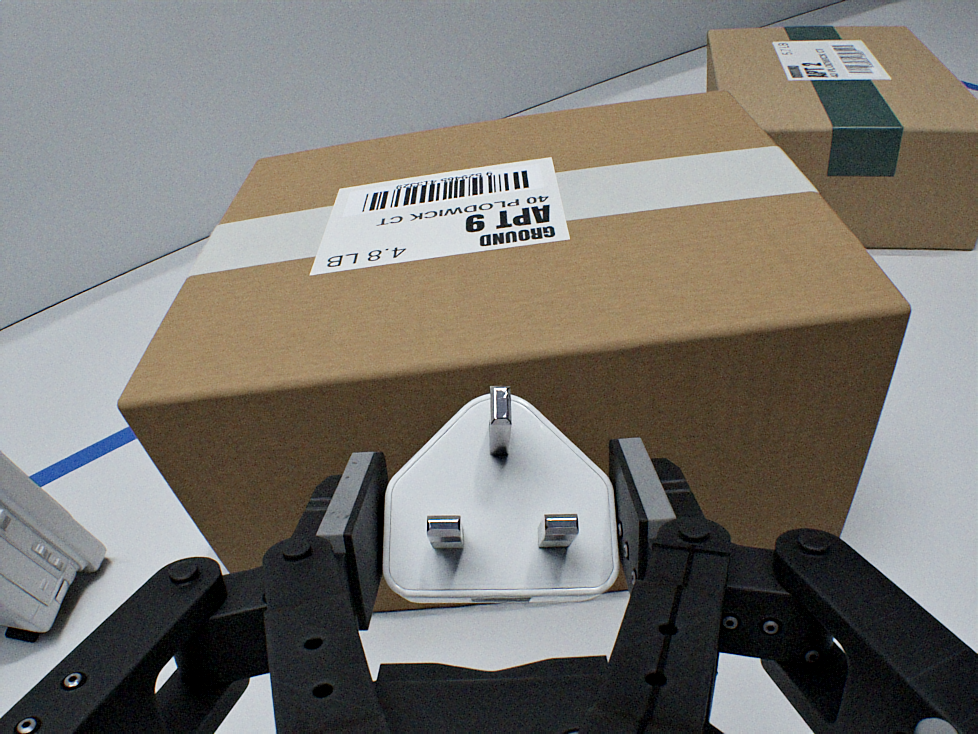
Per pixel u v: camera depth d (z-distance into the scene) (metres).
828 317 0.201
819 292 0.209
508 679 0.087
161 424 0.227
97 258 0.585
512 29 0.693
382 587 0.290
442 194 0.299
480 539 0.144
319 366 0.220
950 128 0.391
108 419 0.443
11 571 0.285
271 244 0.290
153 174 0.577
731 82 0.490
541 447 0.152
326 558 0.114
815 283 0.213
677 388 0.217
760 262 0.226
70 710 0.082
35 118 0.505
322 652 0.085
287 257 0.278
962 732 0.068
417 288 0.246
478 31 0.674
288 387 0.217
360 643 0.086
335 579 0.108
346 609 0.093
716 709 0.248
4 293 0.554
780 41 0.552
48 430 0.444
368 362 0.217
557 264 0.244
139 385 0.227
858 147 0.413
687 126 0.319
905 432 0.332
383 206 0.299
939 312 0.396
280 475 0.243
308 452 0.236
